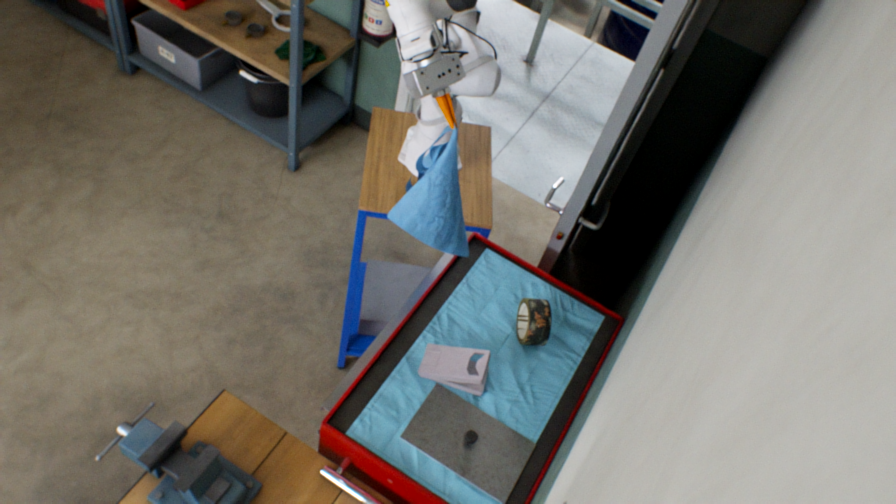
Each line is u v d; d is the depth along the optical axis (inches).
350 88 128.98
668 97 99.87
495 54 72.72
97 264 107.64
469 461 59.72
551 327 69.77
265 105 123.83
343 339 98.04
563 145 144.63
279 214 120.03
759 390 18.07
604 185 115.10
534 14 171.56
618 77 162.52
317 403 100.93
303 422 98.85
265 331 106.23
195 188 119.95
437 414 61.75
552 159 141.44
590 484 34.94
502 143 141.47
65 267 106.30
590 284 123.82
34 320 100.33
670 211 107.23
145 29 123.84
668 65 96.38
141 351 100.59
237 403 62.34
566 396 65.44
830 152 25.77
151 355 100.51
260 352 104.01
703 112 98.63
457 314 68.58
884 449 10.75
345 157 130.94
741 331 23.34
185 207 117.17
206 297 107.79
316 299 111.31
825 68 38.63
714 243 41.37
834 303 16.43
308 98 131.63
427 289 69.24
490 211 79.54
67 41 135.35
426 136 76.72
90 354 98.89
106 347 99.95
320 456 60.91
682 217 76.96
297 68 108.71
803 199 25.63
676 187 108.78
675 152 104.95
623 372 48.20
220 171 123.23
